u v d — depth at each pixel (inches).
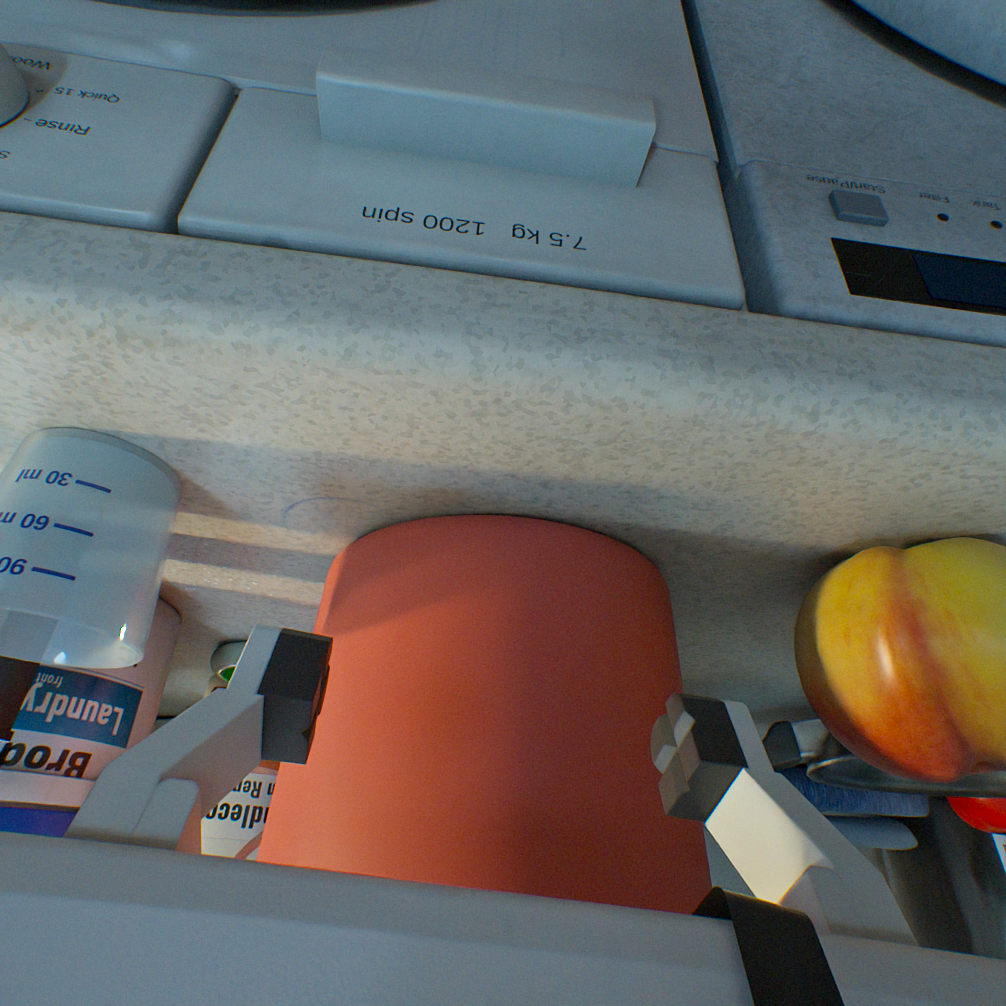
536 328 6.65
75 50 10.74
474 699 7.32
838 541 9.01
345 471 8.16
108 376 6.79
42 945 2.56
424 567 8.44
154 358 6.50
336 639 8.64
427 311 6.59
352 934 2.81
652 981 2.92
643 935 3.10
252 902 2.84
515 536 8.54
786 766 16.27
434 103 9.39
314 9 13.18
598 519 8.85
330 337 6.38
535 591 8.13
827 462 7.39
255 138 9.83
